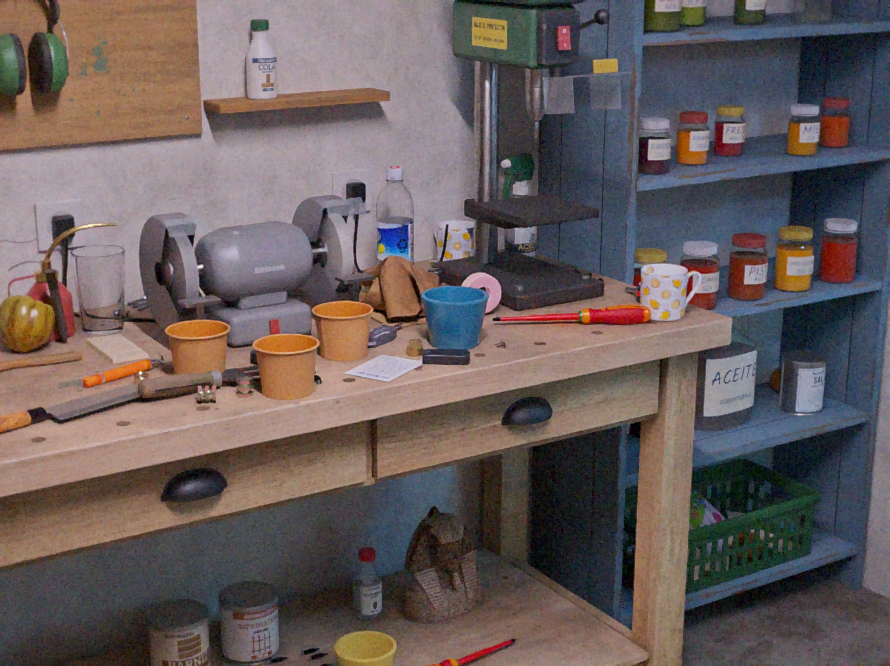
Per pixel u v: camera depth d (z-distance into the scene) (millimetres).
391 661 2559
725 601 3456
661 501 2625
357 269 2838
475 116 2731
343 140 2790
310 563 2989
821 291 3188
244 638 2655
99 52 2471
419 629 2808
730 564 3364
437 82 2873
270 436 2089
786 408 3373
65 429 1996
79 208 2527
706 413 3227
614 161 2833
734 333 3499
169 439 2002
